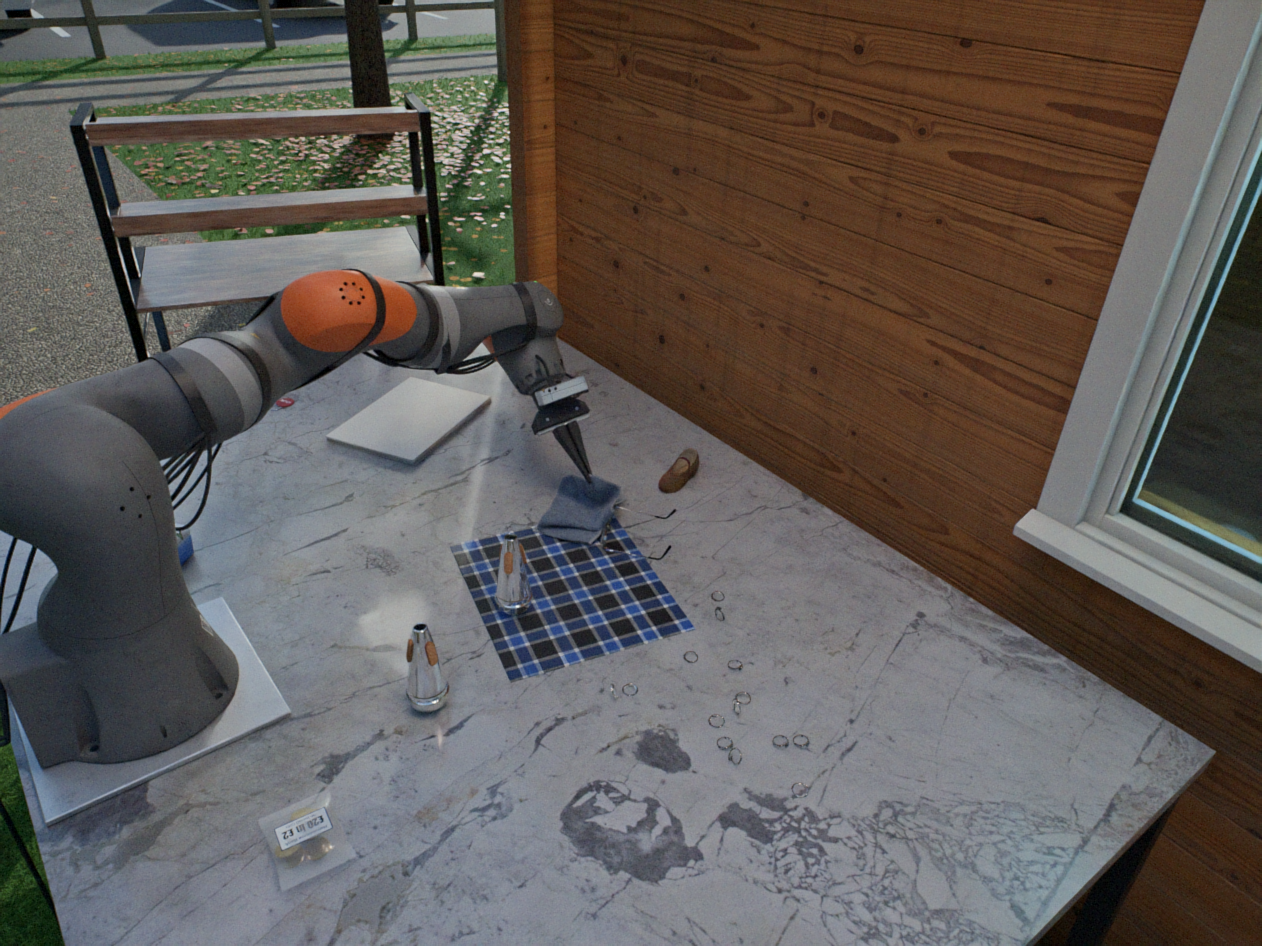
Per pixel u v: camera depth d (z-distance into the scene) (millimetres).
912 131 1491
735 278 1934
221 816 1139
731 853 1119
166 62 9825
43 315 4385
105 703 1162
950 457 1630
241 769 1198
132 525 1055
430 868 1089
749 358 1977
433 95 8944
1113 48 1216
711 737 1268
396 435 1889
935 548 1723
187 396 1163
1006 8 1311
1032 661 1416
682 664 1384
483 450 1876
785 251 1796
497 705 1304
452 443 1895
